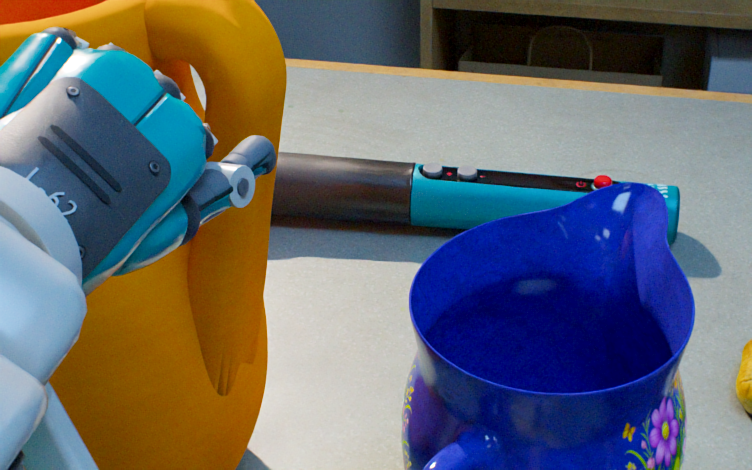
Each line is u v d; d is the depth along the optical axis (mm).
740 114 798
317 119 802
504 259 498
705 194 728
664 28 2155
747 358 594
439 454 425
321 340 633
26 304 250
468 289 496
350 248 693
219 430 492
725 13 1871
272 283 670
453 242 485
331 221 713
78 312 256
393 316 647
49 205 278
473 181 686
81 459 285
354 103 817
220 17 407
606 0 1911
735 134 779
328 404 596
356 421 587
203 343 469
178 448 479
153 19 405
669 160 757
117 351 449
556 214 494
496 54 2177
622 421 433
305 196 692
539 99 817
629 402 427
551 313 519
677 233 699
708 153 763
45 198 278
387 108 811
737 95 816
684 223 706
